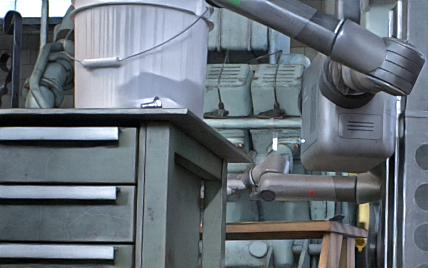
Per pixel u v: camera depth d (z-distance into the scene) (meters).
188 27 2.442
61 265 2.185
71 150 2.201
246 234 3.101
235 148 2.532
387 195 2.654
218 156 2.610
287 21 2.062
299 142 3.480
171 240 2.215
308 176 3.016
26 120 2.228
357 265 3.734
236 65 3.571
